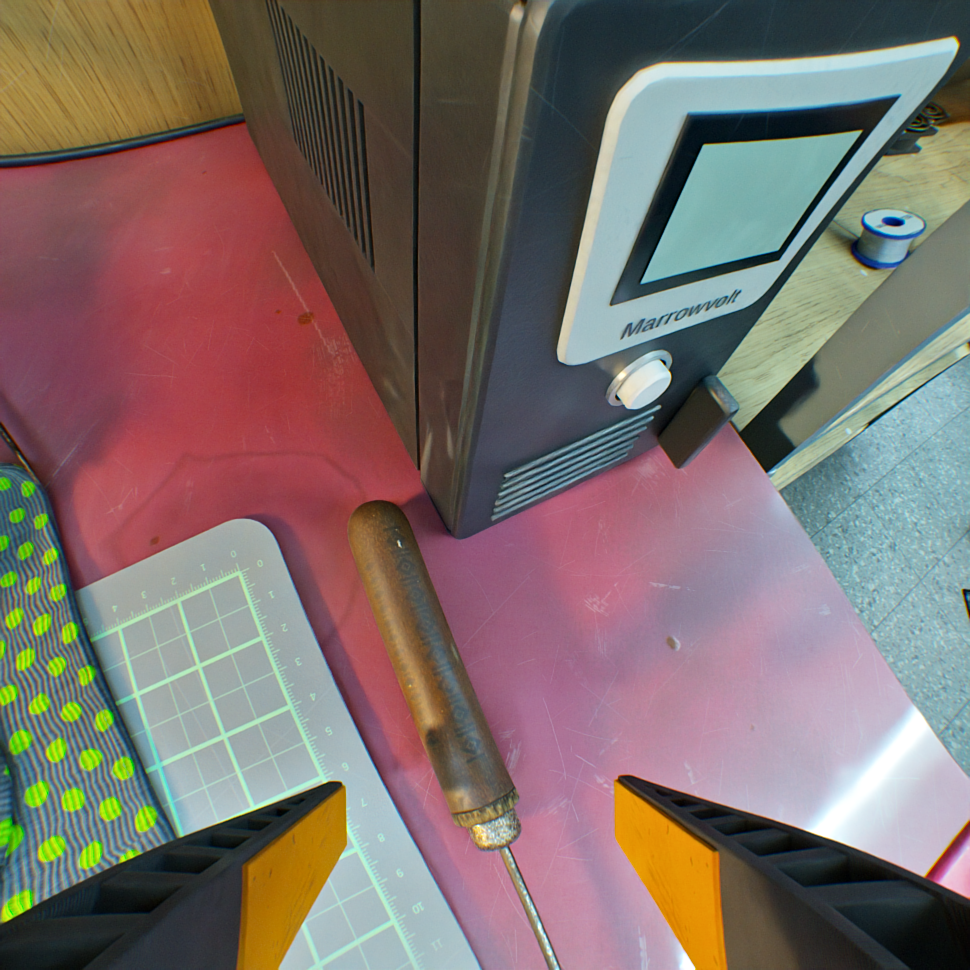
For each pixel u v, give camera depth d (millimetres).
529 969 127
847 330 194
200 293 225
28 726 133
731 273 98
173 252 236
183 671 151
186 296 223
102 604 156
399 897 131
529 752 157
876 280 391
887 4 56
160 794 134
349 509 187
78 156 264
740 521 203
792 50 54
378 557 158
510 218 62
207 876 56
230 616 161
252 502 183
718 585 190
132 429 190
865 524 1226
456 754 136
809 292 363
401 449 200
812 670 178
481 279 76
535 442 134
